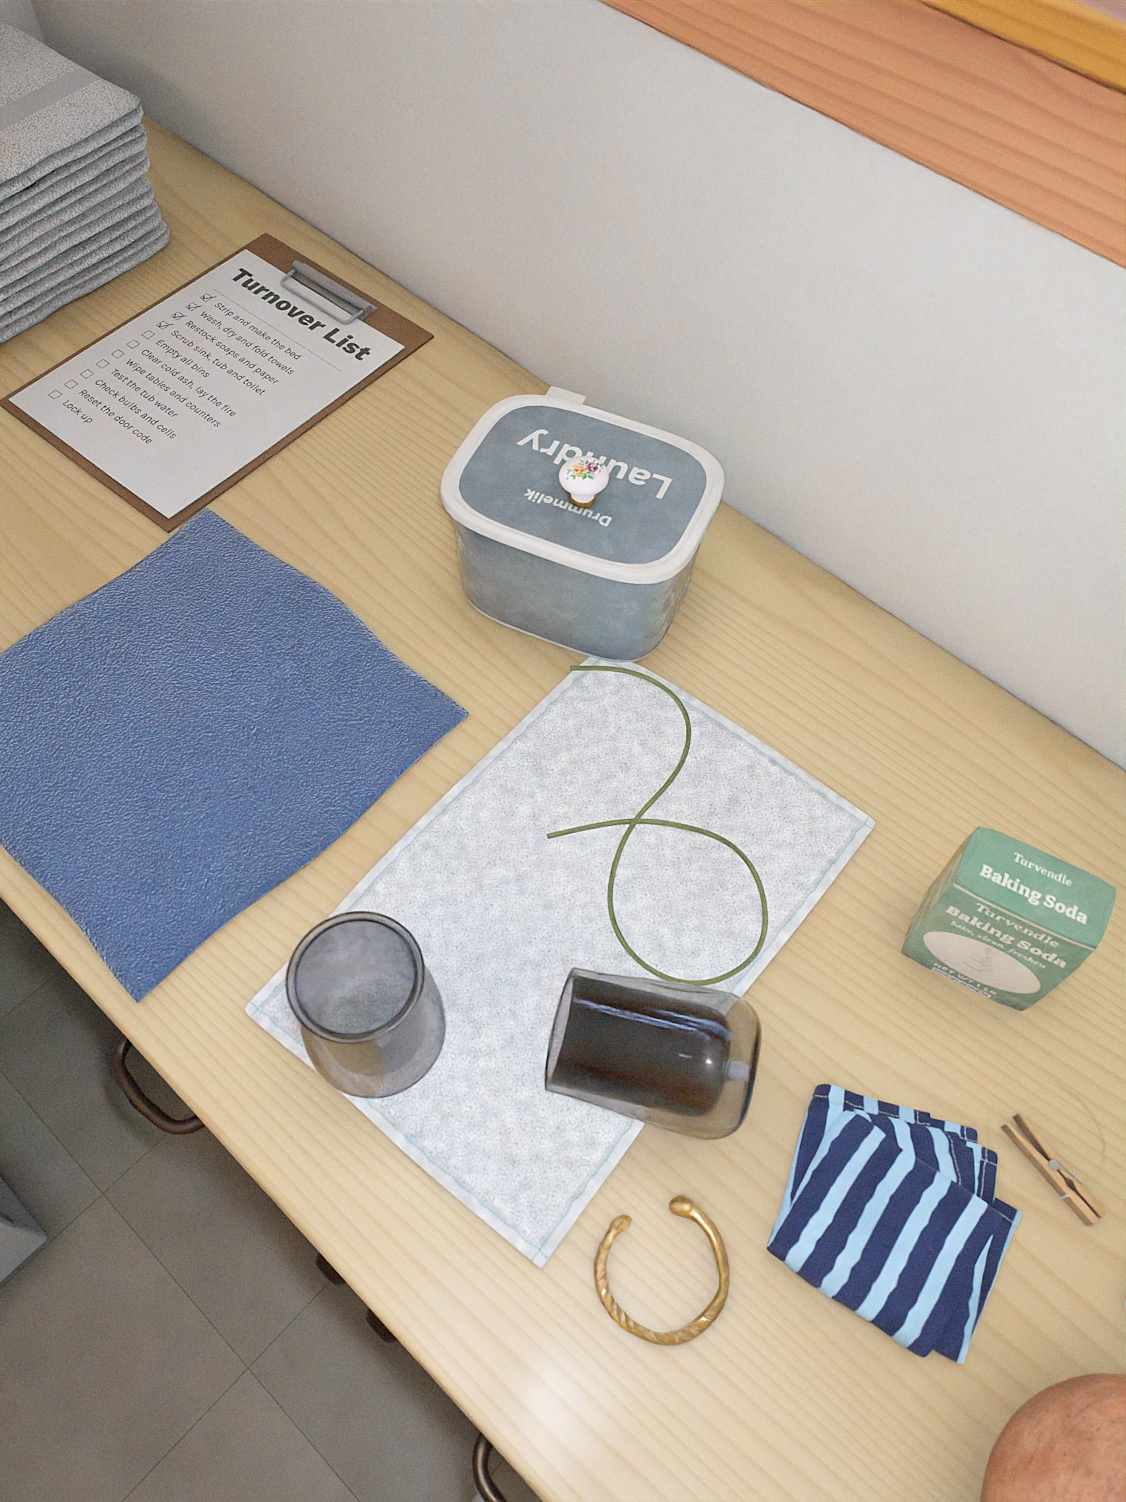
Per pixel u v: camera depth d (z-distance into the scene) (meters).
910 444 0.796
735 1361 0.643
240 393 1.018
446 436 1.003
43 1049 1.627
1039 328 0.672
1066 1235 0.681
